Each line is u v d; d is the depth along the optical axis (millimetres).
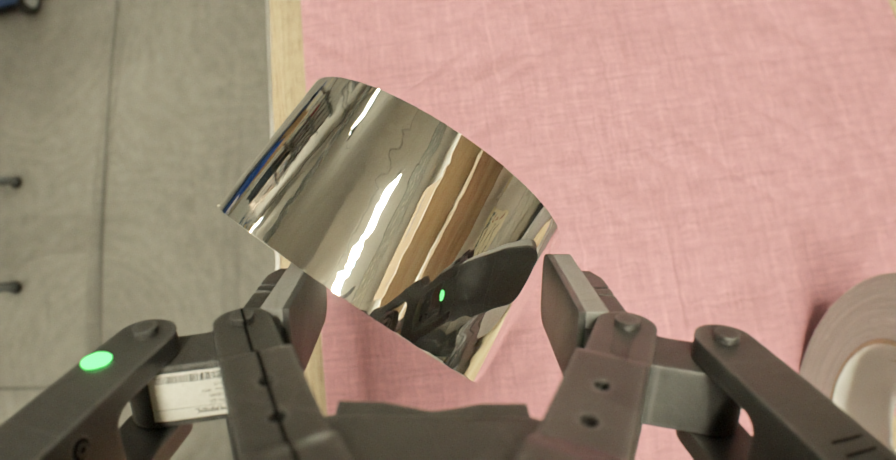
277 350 86
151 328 98
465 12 357
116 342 95
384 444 72
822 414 72
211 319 1215
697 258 301
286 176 134
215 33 1419
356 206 125
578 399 73
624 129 325
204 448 1138
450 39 352
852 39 325
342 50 357
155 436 97
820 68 323
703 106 324
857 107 315
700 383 94
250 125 1336
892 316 214
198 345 104
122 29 1455
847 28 328
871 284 235
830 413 72
